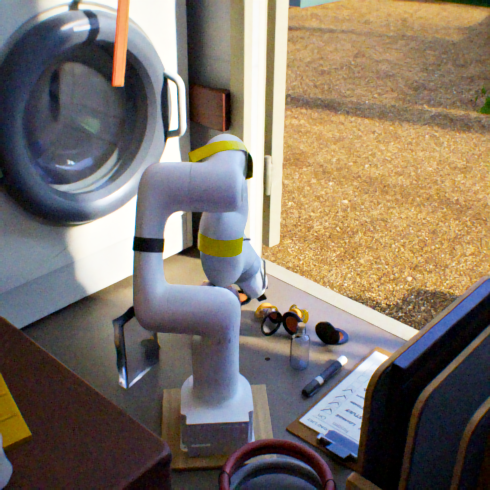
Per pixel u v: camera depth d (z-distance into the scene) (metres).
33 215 1.379
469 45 8.018
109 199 1.455
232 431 1.127
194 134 1.696
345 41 8.114
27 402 1.040
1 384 1.010
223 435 1.128
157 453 0.953
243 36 1.437
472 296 0.899
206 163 1.082
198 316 1.063
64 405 1.036
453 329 0.846
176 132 1.494
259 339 1.454
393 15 9.665
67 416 1.015
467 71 6.976
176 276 1.674
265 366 1.374
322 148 4.943
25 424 0.980
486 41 8.246
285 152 4.869
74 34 1.252
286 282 1.655
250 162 1.164
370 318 1.526
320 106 5.836
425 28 8.873
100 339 1.445
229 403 1.150
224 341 1.084
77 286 1.530
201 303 1.065
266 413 1.241
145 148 1.498
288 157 4.792
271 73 1.581
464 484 0.776
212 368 1.108
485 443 0.787
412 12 9.898
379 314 1.540
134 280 1.076
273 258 3.525
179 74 1.539
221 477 1.003
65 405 1.036
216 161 1.083
